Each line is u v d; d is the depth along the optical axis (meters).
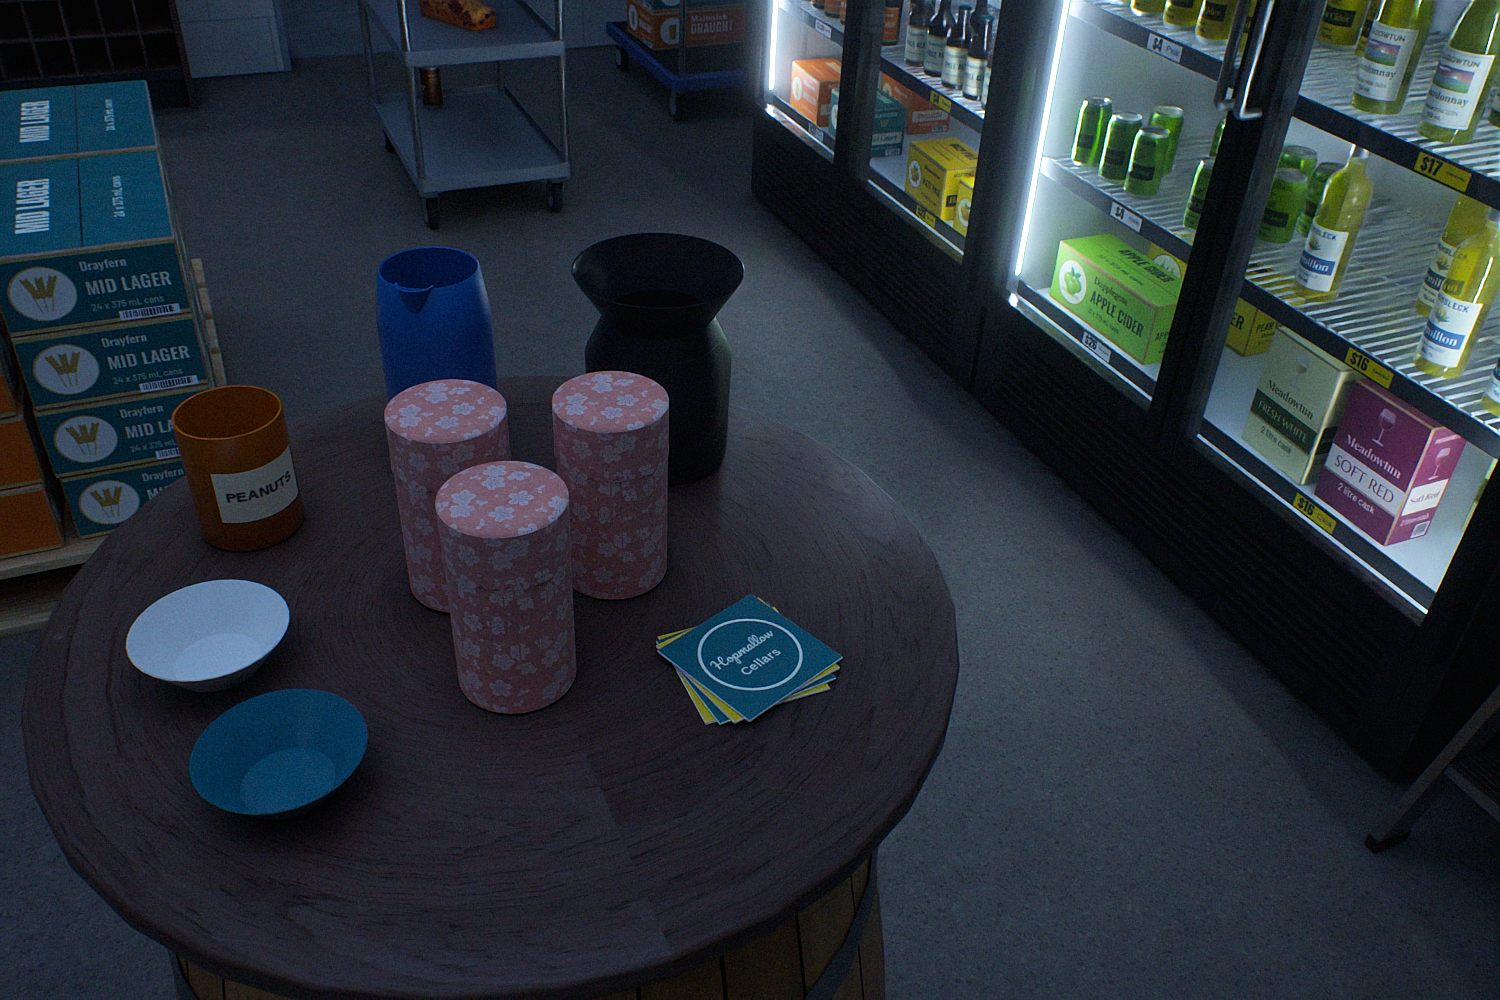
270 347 3.087
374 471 1.076
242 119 4.344
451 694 0.864
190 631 0.890
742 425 1.164
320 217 3.718
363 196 3.857
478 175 3.596
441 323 0.998
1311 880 1.920
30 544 2.175
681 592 0.963
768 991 0.905
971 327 2.958
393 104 4.092
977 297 2.831
